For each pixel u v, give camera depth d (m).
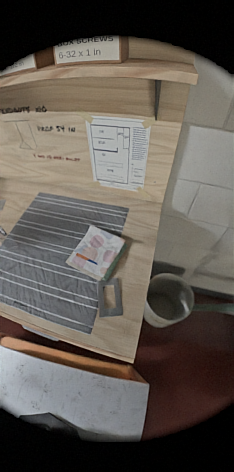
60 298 0.529
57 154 0.688
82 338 0.466
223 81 0.369
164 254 1.100
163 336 1.241
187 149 0.555
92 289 0.542
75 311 0.506
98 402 0.395
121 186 0.734
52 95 0.502
